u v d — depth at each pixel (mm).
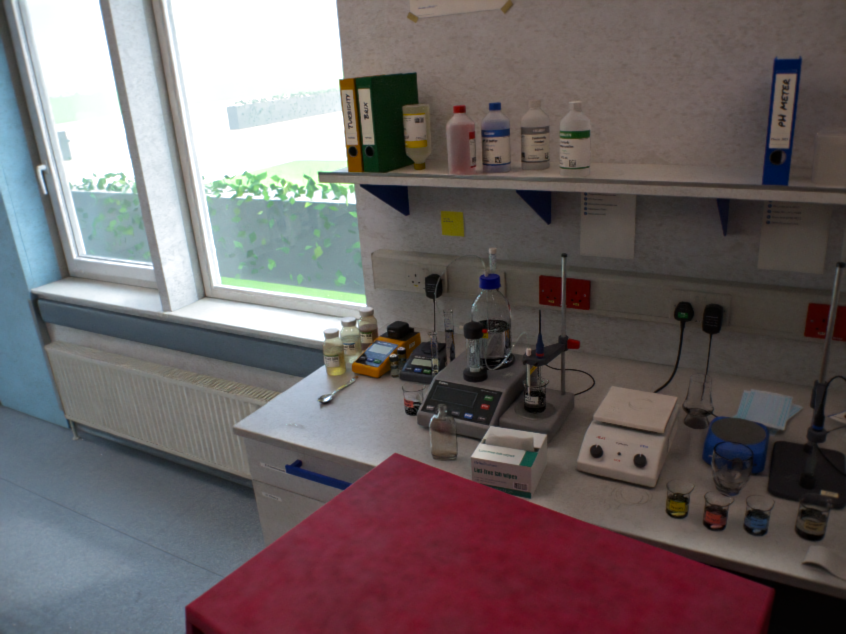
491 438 1413
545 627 837
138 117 2601
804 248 1594
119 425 3184
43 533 2785
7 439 3557
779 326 1637
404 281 2147
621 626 829
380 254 2165
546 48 1729
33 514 2914
